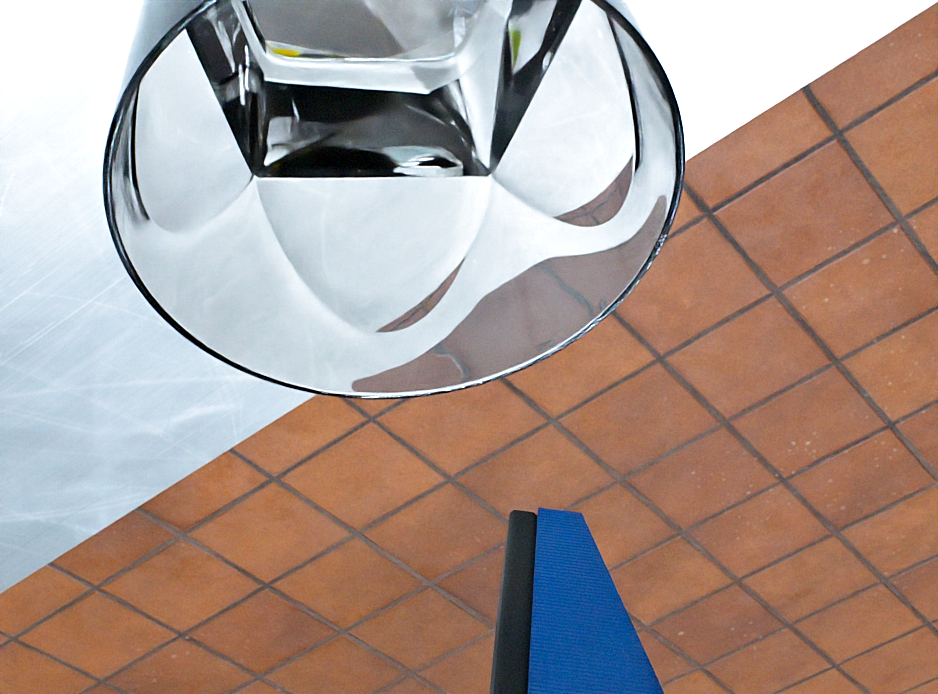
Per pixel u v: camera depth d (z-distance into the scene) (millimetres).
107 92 305
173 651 2021
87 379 364
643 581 2029
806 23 312
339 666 2096
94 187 322
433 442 1767
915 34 1414
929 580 2107
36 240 331
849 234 1596
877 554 2045
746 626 2142
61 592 1896
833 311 1681
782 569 2046
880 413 1823
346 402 1698
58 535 407
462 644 2091
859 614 2152
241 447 1734
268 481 1784
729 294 1641
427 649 2090
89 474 390
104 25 293
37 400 367
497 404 1730
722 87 322
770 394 1773
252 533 1853
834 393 1786
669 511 1920
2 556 410
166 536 1838
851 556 2042
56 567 1857
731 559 2015
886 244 1613
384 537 1891
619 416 1771
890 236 1605
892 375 1773
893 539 2023
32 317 347
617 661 86
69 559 1849
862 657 2240
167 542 1847
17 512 398
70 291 343
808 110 1466
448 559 1941
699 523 1947
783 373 1748
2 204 322
